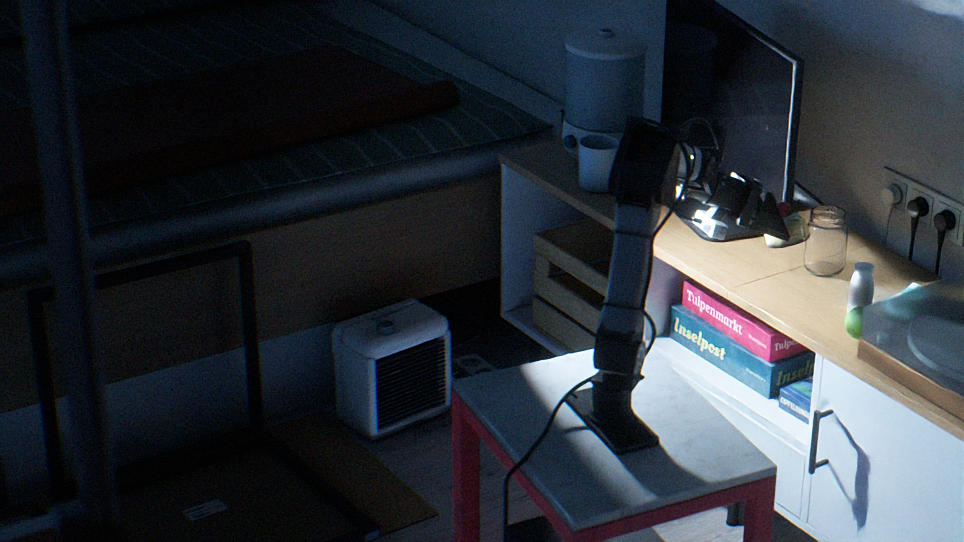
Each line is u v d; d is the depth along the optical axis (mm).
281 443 3283
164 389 3253
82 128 3340
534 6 4015
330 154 3395
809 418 3020
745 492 2521
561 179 3390
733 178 2885
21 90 3514
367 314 3406
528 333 3571
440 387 3475
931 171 3165
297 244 3313
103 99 3484
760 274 3086
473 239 3612
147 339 3161
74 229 1649
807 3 3309
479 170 3604
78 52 3767
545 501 2428
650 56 3725
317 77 3726
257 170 3295
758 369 3094
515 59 4130
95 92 3538
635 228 2521
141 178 3145
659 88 3728
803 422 3034
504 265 3579
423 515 3179
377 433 3384
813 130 3383
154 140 3319
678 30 3323
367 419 3364
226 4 4157
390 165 3477
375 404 3352
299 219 3309
